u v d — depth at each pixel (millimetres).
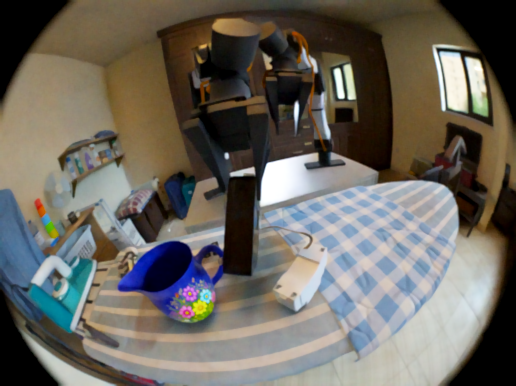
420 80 1093
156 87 1790
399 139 2010
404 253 225
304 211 428
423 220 269
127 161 2164
